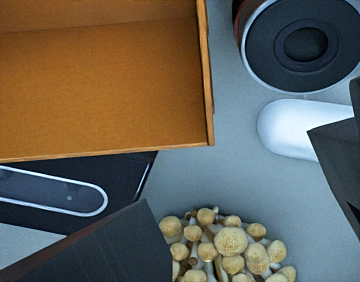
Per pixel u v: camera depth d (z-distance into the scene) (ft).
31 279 0.342
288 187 2.075
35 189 1.975
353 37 1.482
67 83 1.651
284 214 2.127
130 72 1.661
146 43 1.721
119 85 1.636
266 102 1.924
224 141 1.986
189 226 1.977
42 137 1.550
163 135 1.530
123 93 1.619
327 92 1.913
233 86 1.896
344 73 1.528
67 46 1.733
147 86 1.628
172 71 1.653
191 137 1.521
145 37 1.735
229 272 1.961
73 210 1.961
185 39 1.721
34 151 1.526
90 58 1.700
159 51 1.700
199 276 1.967
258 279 2.102
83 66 1.684
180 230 2.012
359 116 0.269
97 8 1.756
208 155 2.009
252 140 1.987
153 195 2.077
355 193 0.372
